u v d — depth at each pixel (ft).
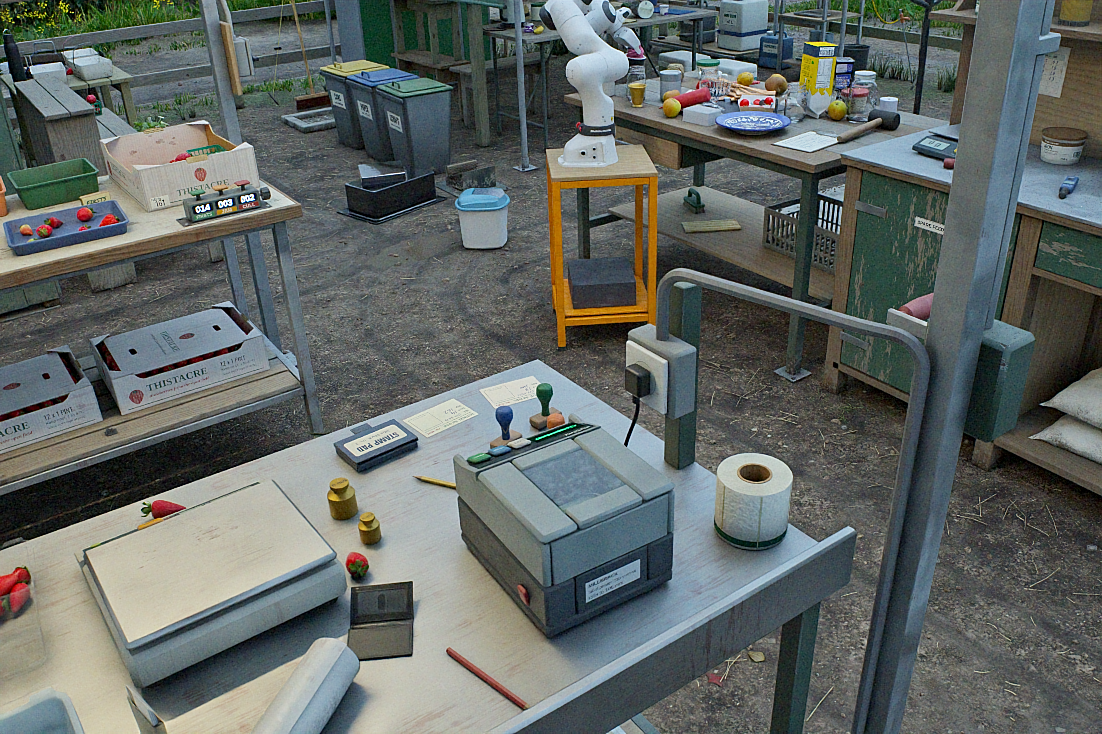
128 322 13.276
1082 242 7.814
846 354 10.431
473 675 3.538
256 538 3.889
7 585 3.921
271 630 3.784
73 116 13.187
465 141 21.231
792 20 25.029
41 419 8.641
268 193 8.603
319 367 11.843
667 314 4.243
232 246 10.663
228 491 4.653
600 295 11.843
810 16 24.651
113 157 9.205
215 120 24.174
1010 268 8.466
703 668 3.622
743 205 14.089
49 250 7.837
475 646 3.670
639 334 4.362
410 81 18.762
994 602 7.713
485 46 26.298
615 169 11.080
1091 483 8.414
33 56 18.767
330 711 3.289
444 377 11.499
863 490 9.158
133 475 9.855
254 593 3.614
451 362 11.835
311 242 15.847
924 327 3.982
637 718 5.810
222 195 8.363
